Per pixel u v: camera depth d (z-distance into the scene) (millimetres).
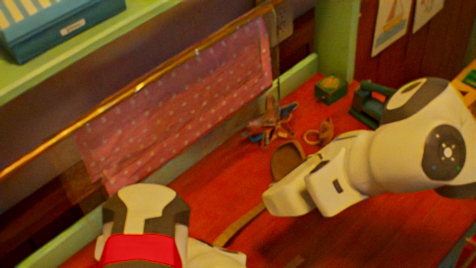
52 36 647
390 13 1643
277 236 1034
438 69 2243
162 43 1068
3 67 638
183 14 1069
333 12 1198
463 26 2219
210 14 1124
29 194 1009
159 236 460
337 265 980
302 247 1013
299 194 751
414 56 1982
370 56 1710
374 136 684
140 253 436
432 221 1030
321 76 1351
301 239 1025
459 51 2337
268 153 1184
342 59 1265
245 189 1119
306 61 1301
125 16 695
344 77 1296
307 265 985
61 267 1014
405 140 628
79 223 1011
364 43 1635
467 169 694
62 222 1078
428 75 2187
